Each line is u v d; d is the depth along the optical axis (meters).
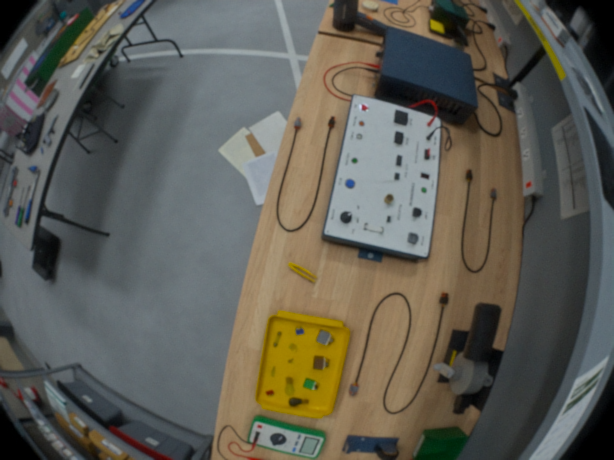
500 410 0.462
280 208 0.684
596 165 0.179
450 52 0.641
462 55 0.640
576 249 0.382
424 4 0.826
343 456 0.574
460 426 0.576
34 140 0.845
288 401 0.588
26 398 0.427
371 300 0.647
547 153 0.524
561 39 0.204
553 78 0.433
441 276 0.653
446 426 0.580
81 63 0.969
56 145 0.875
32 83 0.904
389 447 0.543
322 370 0.617
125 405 1.270
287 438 0.560
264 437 0.560
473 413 0.582
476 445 0.467
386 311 0.642
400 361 0.620
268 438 0.560
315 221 0.678
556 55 0.216
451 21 0.707
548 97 0.485
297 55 1.747
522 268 0.594
